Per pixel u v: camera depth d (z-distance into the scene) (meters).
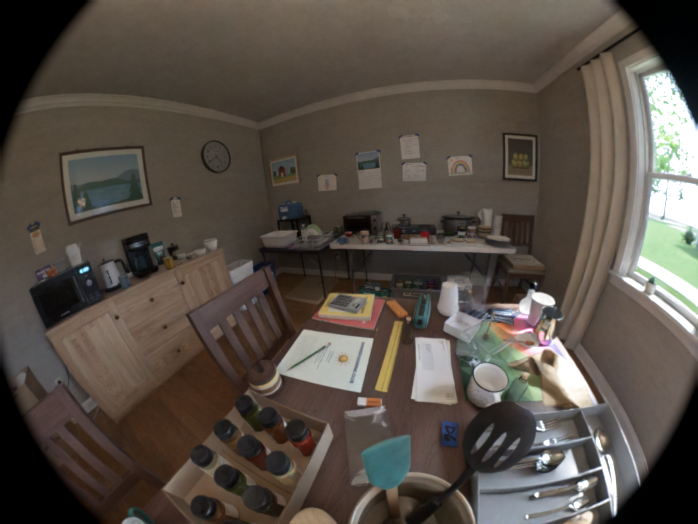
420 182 2.150
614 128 0.498
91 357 0.593
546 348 0.453
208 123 1.756
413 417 0.373
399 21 0.831
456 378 0.454
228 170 2.156
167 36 0.529
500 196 1.886
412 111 1.887
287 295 2.456
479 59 1.126
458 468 0.243
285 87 1.637
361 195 2.436
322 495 0.226
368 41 1.060
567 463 0.151
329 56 1.227
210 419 0.899
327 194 2.579
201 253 1.536
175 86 1.051
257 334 1.765
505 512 0.130
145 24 0.349
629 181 0.528
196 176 1.754
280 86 1.598
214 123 1.831
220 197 2.096
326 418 0.390
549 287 1.522
